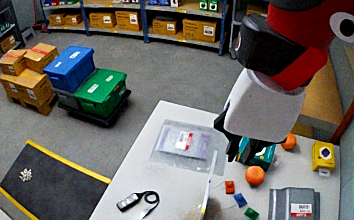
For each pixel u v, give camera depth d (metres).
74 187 1.686
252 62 0.250
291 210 0.611
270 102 0.287
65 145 1.975
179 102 2.293
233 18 2.365
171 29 2.876
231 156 0.384
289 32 0.212
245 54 0.250
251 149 0.374
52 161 1.850
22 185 1.665
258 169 0.716
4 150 1.922
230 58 2.784
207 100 2.299
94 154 1.908
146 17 3.071
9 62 2.031
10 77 2.131
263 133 0.328
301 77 0.237
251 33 0.232
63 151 1.930
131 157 0.827
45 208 1.540
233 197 0.708
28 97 2.127
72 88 1.901
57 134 2.063
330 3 0.168
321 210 0.632
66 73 1.764
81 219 1.504
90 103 1.905
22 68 2.167
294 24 0.203
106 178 1.751
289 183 0.723
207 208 0.688
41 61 2.010
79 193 1.652
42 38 3.529
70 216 1.514
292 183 0.721
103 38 3.269
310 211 0.597
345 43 0.560
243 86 0.292
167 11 2.842
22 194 1.604
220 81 2.490
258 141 0.360
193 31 2.760
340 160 0.758
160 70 2.655
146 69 2.679
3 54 3.115
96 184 1.709
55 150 1.937
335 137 0.823
